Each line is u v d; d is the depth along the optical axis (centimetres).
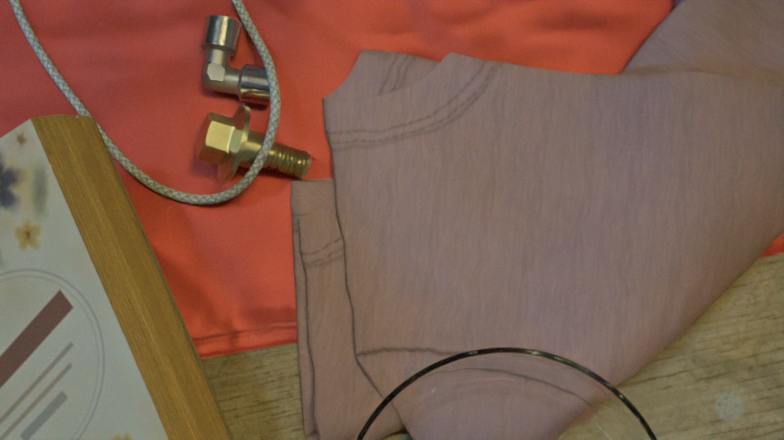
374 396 59.1
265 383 60.4
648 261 58.4
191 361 54.4
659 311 58.3
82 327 52.5
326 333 60.1
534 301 59.6
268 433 60.1
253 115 61.8
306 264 60.6
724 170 58.8
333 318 60.2
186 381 53.4
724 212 58.6
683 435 60.2
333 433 59.1
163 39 62.2
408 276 60.2
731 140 58.9
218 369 60.4
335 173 61.0
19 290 53.7
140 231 55.7
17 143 53.0
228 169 58.8
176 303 55.3
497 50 62.2
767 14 60.8
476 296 60.1
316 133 61.7
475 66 61.1
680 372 60.5
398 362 59.2
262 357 60.5
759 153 59.0
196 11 62.4
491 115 61.3
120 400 52.1
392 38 62.3
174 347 53.7
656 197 58.9
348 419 59.0
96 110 61.8
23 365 53.9
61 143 53.4
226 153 59.0
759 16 60.7
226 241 61.1
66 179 52.7
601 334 58.3
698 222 58.5
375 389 59.2
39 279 53.2
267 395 60.3
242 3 62.0
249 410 60.2
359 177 60.9
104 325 52.1
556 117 61.2
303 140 61.7
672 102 59.2
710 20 60.0
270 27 62.3
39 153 52.6
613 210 59.5
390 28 62.3
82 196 53.0
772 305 60.9
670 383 60.4
